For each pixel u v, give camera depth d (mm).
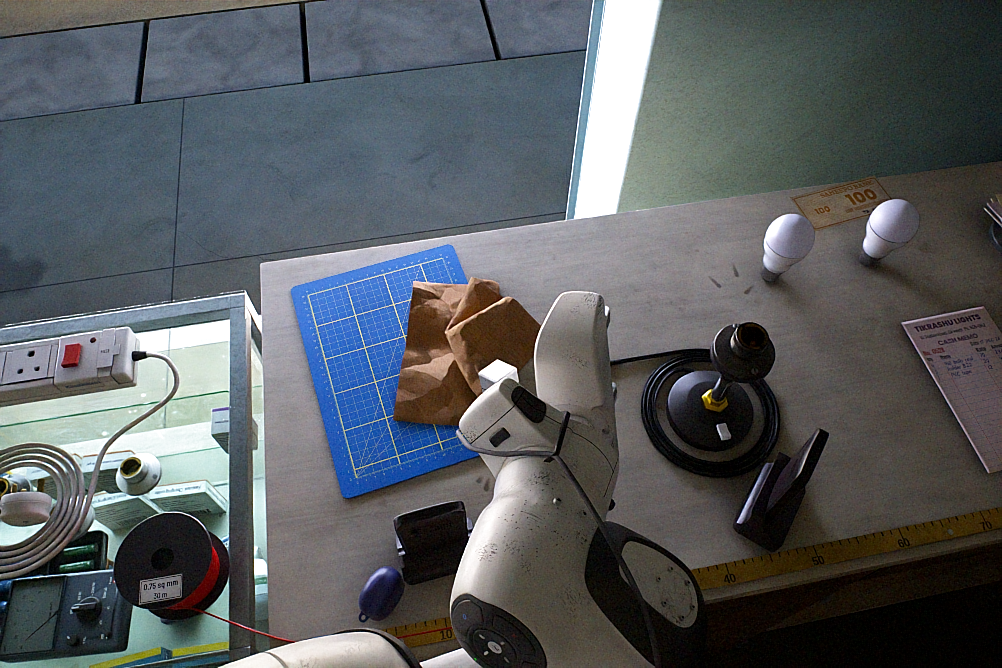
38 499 761
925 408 862
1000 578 1544
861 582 1539
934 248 986
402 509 794
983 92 1309
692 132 1263
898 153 1417
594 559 484
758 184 1420
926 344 898
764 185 1426
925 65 1225
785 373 885
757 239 991
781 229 870
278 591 748
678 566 508
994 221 1003
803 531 785
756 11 1069
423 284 936
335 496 801
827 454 831
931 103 1310
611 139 1365
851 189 1040
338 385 868
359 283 944
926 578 1543
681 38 1087
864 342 908
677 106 1204
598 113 1424
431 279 949
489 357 865
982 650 1560
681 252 978
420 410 847
